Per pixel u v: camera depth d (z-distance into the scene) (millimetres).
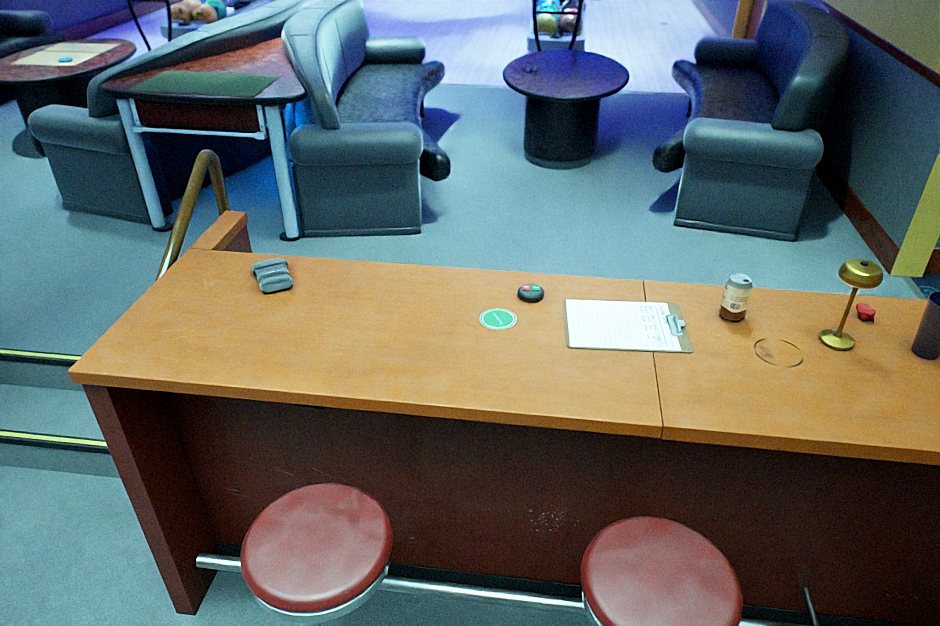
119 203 3833
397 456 2005
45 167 4553
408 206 3673
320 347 1740
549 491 2003
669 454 1860
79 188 3878
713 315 1867
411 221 3725
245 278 2018
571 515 2048
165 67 3727
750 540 2007
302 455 2057
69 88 4644
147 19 8457
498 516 2094
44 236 3746
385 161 3494
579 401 1574
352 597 1506
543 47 5859
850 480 1827
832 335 1763
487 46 7367
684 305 1907
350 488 1731
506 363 1689
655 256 3587
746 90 4573
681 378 1644
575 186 4328
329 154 3439
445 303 1911
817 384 1627
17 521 2564
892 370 1672
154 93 3332
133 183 3714
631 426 1521
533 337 1779
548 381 1633
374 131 3445
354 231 3735
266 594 1493
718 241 3728
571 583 2231
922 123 3238
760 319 1852
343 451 2023
